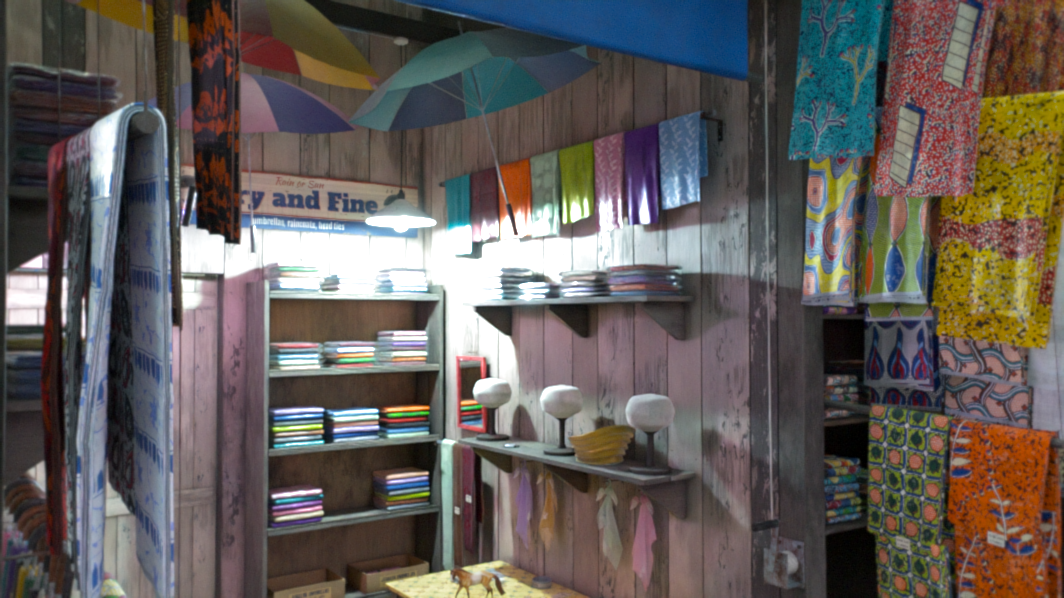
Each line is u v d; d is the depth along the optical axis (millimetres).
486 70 3423
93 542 982
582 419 3602
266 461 3960
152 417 1051
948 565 2439
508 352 4058
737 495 2919
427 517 4577
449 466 4280
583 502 3592
